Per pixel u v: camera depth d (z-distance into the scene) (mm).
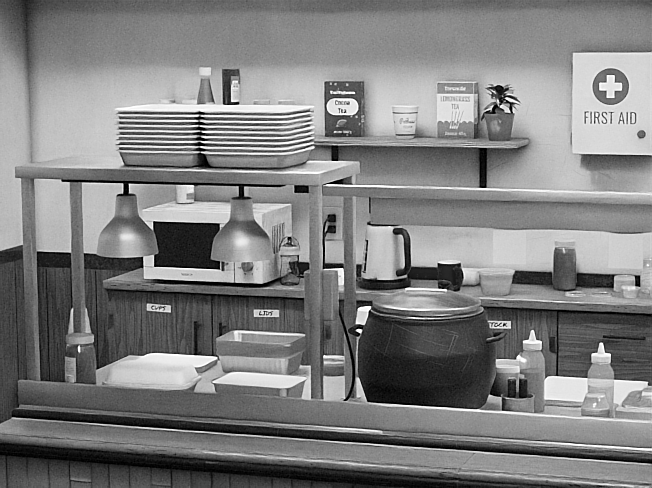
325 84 6017
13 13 6329
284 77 6140
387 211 4045
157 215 5994
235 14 6167
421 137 5972
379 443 4041
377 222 4056
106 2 6318
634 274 5839
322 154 6132
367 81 6046
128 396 4265
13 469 4219
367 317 4244
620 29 5749
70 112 6420
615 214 3878
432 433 4033
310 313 4111
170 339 6067
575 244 5889
